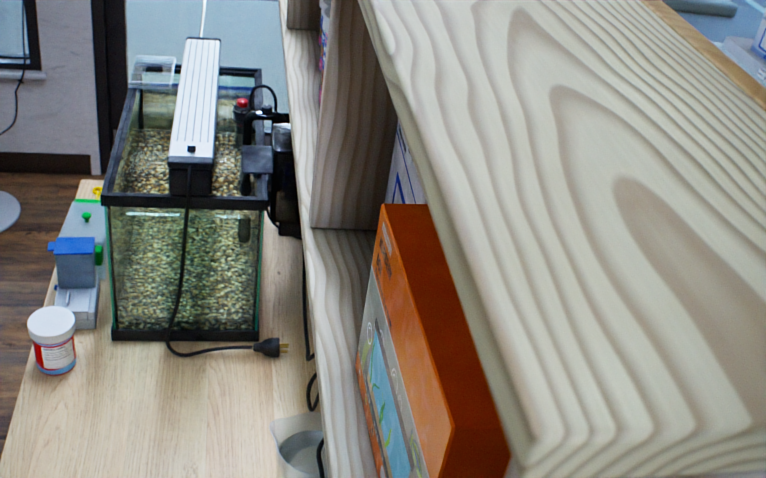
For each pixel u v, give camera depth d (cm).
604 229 26.7
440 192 27.9
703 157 32.4
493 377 21.9
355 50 64.7
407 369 45.4
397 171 66.4
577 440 19.1
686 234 27.2
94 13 297.7
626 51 41.5
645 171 30.6
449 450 38.1
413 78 34.7
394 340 48.5
